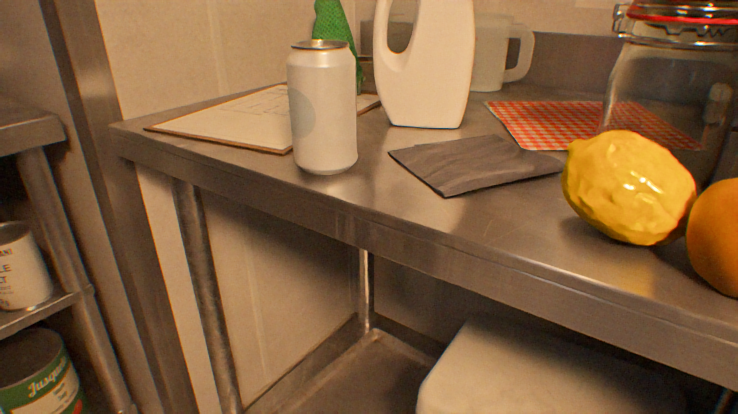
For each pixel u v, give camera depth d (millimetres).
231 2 802
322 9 794
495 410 646
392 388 1058
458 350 750
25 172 688
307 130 439
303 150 452
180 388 942
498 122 629
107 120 685
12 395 771
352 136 457
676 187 301
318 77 414
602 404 652
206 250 741
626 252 336
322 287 1261
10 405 777
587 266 320
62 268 769
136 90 710
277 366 1192
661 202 301
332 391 1051
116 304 904
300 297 1193
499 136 561
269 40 892
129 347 962
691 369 288
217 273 944
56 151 787
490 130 597
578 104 705
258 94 766
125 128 616
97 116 672
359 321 1266
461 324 1199
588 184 321
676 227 309
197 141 565
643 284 301
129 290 825
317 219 446
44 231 736
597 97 756
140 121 645
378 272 1309
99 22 640
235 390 888
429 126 603
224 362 844
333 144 445
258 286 1054
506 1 836
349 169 481
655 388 676
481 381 693
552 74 815
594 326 317
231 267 971
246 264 1004
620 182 306
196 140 568
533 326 1070
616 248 341
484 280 357
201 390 994
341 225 429
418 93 584
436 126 602
